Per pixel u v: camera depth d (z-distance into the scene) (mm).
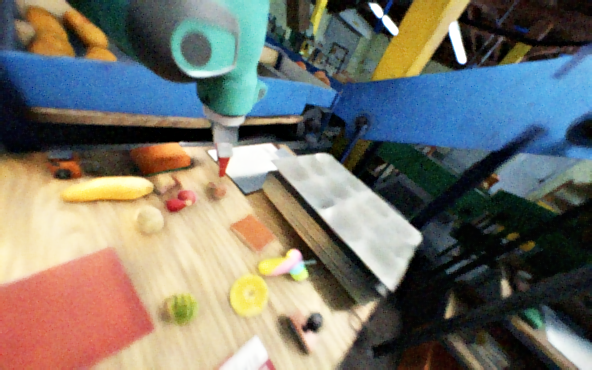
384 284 359
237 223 464
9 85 361
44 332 235
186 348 279
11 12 498
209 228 430
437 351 1326
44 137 574
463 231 1934
